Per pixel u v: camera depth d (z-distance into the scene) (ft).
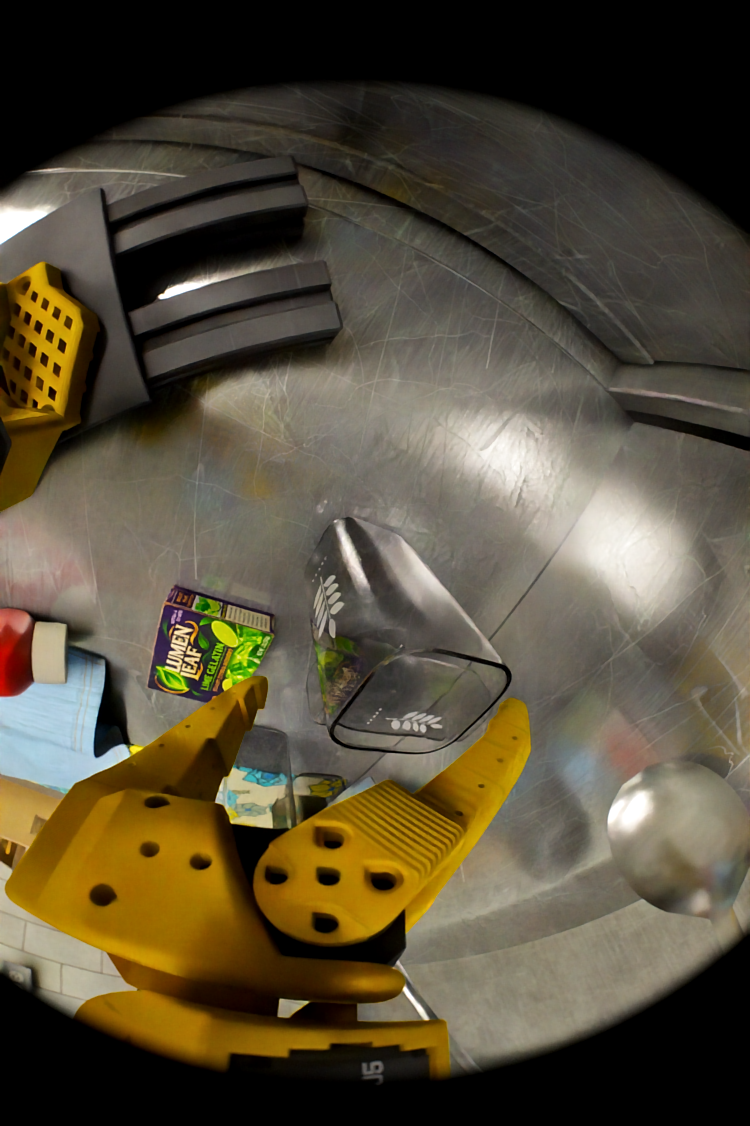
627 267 0.303
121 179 0.250
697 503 0.520
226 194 0.284
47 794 1.169
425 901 0.168
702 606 0.474
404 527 0.763
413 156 0.246
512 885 0.556
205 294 0.368
